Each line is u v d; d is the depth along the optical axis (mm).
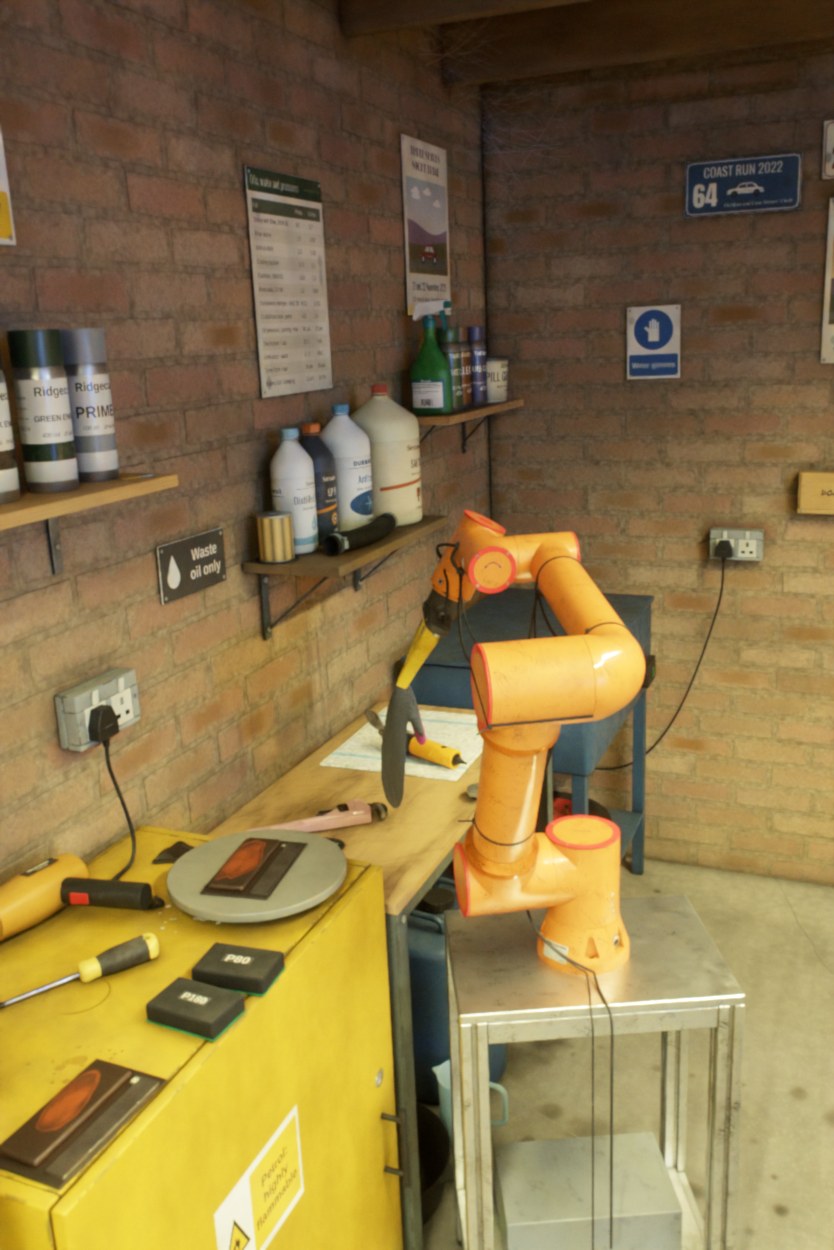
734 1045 1676
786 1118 2373
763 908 3213
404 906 1773
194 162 1874
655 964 1743
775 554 3135
